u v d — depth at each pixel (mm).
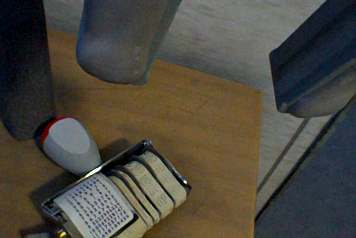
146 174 169
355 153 1334
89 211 147
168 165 174
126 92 235
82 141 174
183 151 209
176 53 276
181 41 267
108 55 52
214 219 182
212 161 208
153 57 54
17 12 137
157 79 250
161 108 231
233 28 250
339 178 1228
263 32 247
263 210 406
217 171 204
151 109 228
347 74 57
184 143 214
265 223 1043
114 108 222
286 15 234
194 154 209
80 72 240
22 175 177
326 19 60
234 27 249
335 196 1167
